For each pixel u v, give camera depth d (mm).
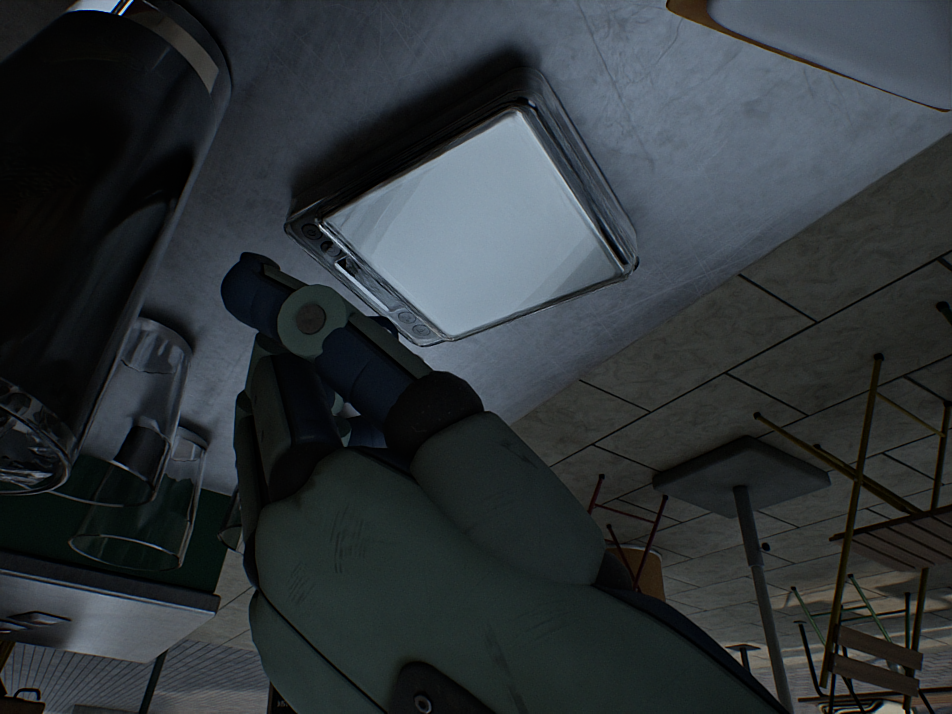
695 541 3000
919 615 1754
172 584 624
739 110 230
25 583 572
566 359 365
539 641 82
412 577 88
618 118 237
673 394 1992
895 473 2301
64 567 577
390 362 108
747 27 159
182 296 344
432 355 371
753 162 248
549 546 90
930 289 1535
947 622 3742
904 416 1994
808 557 3057
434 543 90
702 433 2177
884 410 1975
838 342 1724
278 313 116
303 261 314
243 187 278
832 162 245
